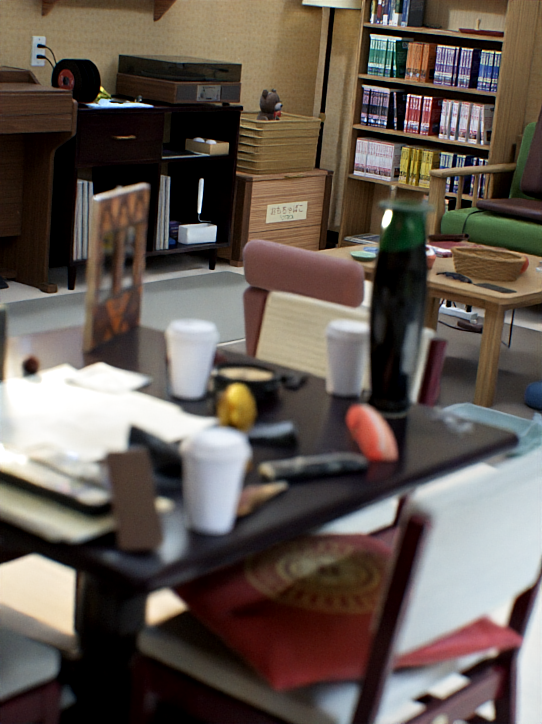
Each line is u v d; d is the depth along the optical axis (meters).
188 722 2.537
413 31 6.907
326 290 4.426
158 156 6.228
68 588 3.219
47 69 6.199
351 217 7.361
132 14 6.505
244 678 2.226
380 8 7.036
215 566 1.972
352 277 4.366
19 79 5.855
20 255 6.073
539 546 2.314
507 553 2.201
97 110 5.887
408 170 7.069
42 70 6.180
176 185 6.854
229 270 6.746
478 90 6.733
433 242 5.624
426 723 2.251
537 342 5.875
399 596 2.013
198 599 2.296
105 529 1.971
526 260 5.124
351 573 2.356
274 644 2.149
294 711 2.170
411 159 7.036
